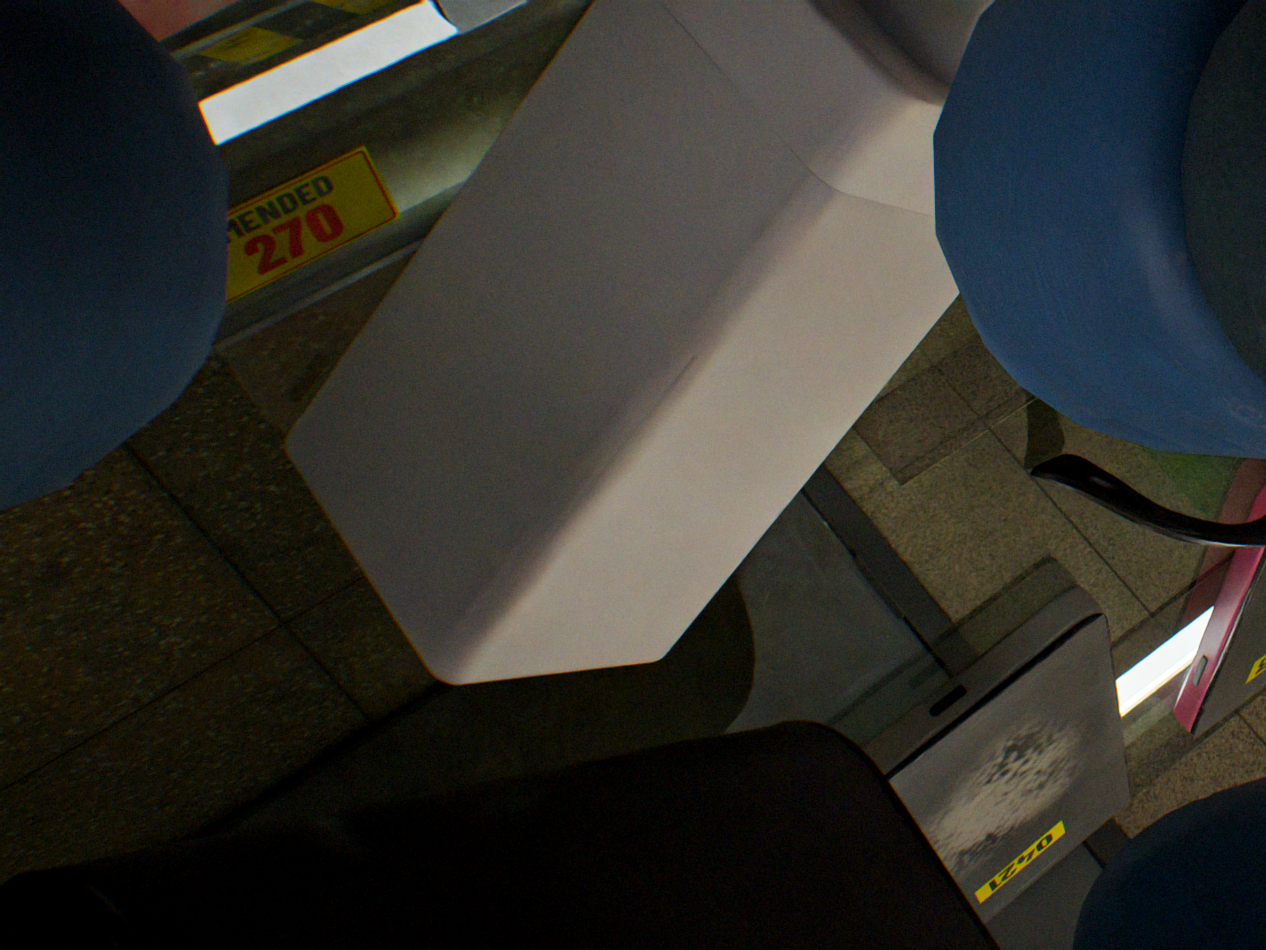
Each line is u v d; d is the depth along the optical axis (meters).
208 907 0.198
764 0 0.160
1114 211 0.059
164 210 0.064
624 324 0.164
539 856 0.237
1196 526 0.336
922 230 0.171
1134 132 0.058
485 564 0.168
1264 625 0.486
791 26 0.159
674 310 0.161
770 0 0.160
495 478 0.169
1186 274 0.059
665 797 0.263
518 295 0.170
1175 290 0.059
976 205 0.070
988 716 0.377
